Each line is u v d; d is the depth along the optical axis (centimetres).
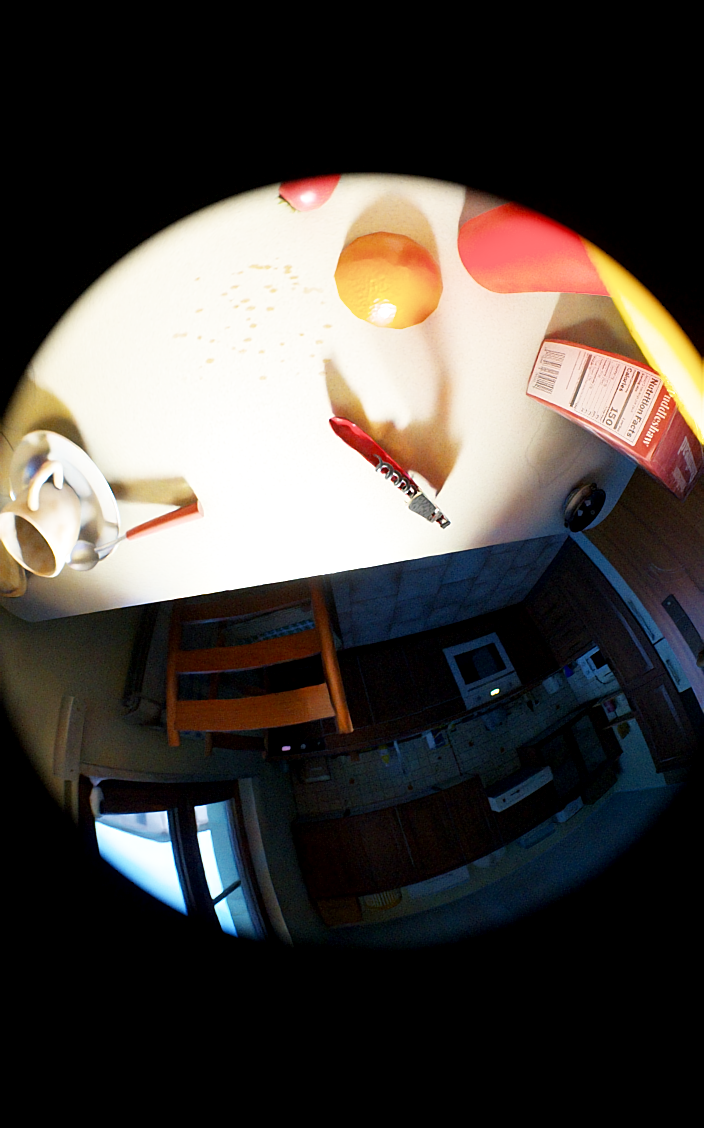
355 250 6.0
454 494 20.4
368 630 200.8
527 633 218.9
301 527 19.3
